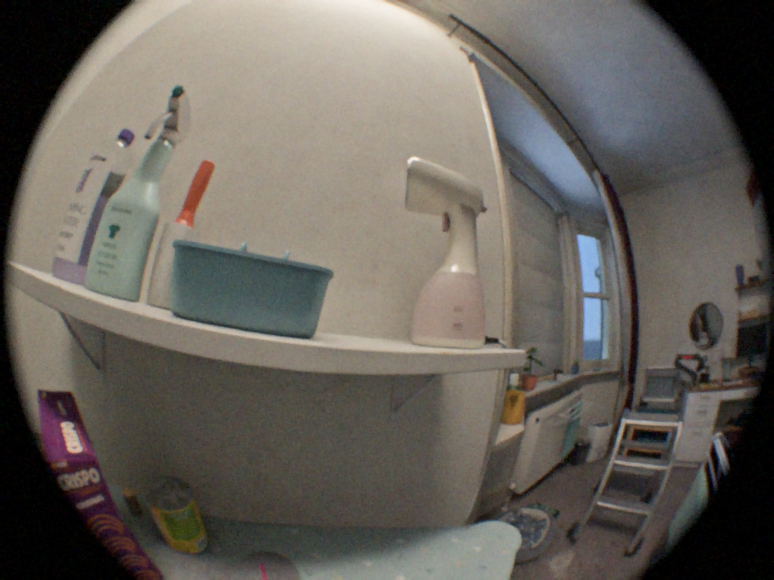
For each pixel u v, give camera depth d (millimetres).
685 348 937
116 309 89
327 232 367
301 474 290
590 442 1291
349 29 456
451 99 596
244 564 107
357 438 344
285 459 285
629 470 617
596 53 544
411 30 616
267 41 327
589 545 351
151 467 164
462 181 315
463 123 594
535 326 1343
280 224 333
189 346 117
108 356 168
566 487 993
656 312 1361
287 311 175
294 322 178
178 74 222
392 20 577
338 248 372
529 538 559
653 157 1053
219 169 288
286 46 352
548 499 929
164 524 79
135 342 202
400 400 385
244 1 270
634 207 1642
